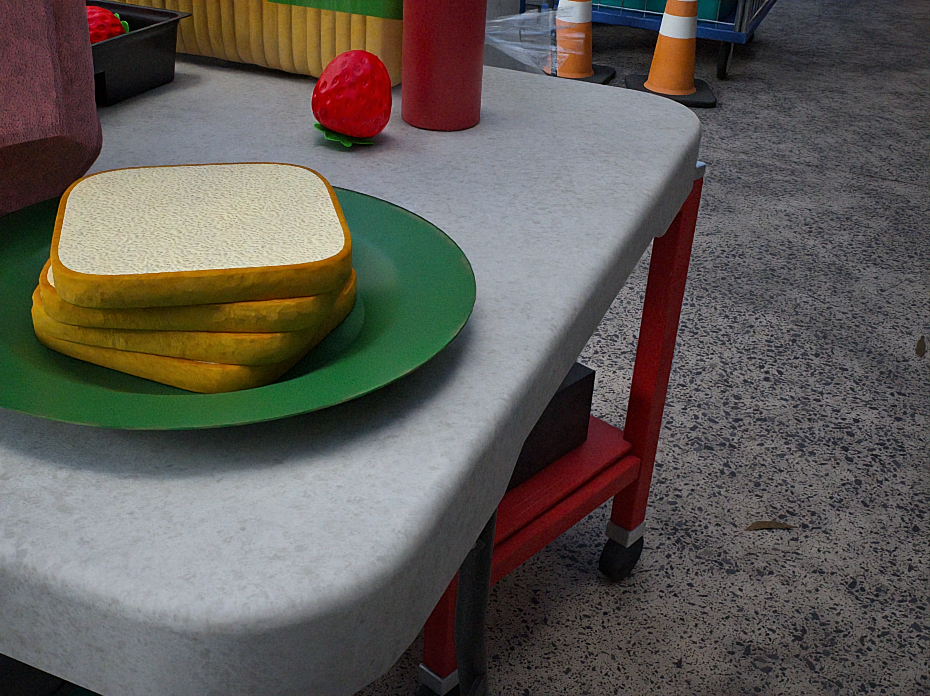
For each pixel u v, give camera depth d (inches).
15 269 18.04
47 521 13.35
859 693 50.00
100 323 15.35
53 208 19.86
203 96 28.77
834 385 74.68
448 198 23.35
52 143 19.41
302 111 28.07
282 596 12.48
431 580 14.59
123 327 15.39
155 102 28.12
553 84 31.55
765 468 65.56
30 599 12.98
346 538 13.41
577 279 20.22
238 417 14.21
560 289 19.80
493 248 21.21
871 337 81.22
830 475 65.27
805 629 53.57
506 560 45.20
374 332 17.15
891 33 174.82
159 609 12.30
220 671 12.58
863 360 78.03
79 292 14.78
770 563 57.86
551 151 26.39
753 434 68.76
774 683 50.32
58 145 19.52
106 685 13.20
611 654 51.45
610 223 22.64
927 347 80.33
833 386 74.56
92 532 13.22
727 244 94.98
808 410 71.64
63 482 14.05
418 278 18.39
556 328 18.65
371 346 16.37
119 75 27.55
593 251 21.35
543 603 54.28
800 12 184.58
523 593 54.84
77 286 14.74
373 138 26.51
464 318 16.89
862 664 51.64
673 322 48.58
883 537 60.28
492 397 16.47
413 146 26.15
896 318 84.25
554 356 18.46
